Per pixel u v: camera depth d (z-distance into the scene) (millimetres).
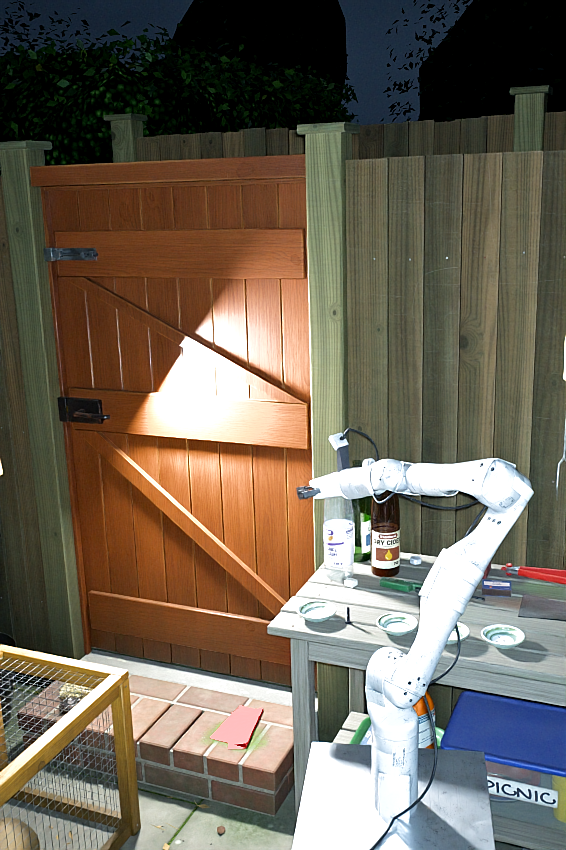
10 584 3250
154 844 2511
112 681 2391
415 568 2469
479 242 2314
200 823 2588
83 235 2801
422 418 2491
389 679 1711
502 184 2263
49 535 3081
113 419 2931
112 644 3201
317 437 2600
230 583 2942
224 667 3036
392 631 2080
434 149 3335
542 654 2004
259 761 2596
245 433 2755
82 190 2787
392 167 2356
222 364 2727
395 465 2016
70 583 3117
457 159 2278
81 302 2891
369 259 2436
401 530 2600
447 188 2309
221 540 2913
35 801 2672
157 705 2894
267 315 2653
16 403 3026
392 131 3372
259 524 2843
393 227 2394
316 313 2506
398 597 2300
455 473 1835
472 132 3263
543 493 2414
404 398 2496
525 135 3173
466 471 1808
